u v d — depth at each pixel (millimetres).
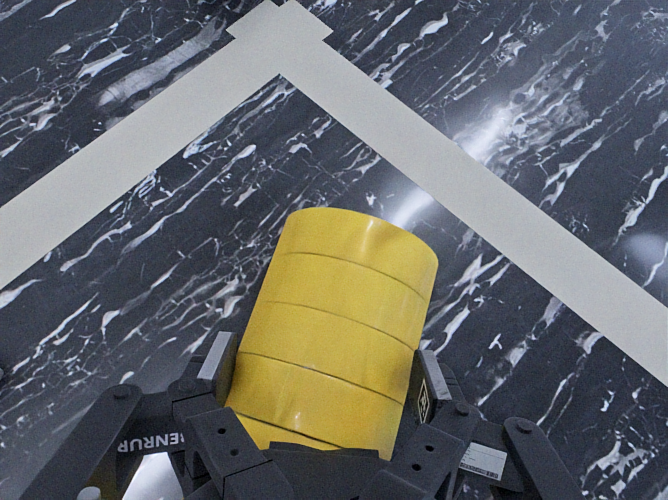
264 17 332
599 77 336
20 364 246
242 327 260
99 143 291
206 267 270
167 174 287
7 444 233
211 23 327
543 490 126
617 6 360
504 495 149
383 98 316
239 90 311
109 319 256
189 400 147
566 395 261
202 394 150
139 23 323
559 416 257
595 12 356
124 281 264
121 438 134
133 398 145
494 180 302
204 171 290
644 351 272
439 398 164
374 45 331
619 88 334
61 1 324
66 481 113
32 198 276
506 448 149
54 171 282
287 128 304
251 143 298
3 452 232
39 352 248
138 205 279
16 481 228
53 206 275
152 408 150
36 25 316
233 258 273
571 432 254
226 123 302
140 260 268
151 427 147
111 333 254
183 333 257
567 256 288
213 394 163
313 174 294
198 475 134
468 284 278
